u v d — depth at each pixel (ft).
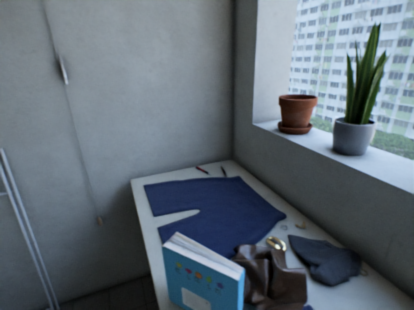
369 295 1.994
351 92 2.473
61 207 3.916
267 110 3.882
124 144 3.908
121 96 3.623
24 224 3.803
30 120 3.315
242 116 4.125
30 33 2.976
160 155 4.208
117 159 3.958
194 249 1.745
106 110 3.620
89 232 4.261
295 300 1.923
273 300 1.981
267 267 2.031
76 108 3.464
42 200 3.767
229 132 4.545
